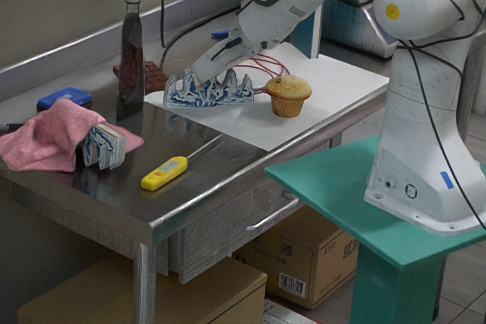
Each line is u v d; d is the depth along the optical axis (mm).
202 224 2095
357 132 4107
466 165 1961
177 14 2644
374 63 2567
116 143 2017
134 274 2061
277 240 2788
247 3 2204
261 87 2412
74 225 2231
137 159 2139
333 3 2608
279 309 2798
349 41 2616
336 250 2815
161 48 2561
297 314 2786
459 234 1934
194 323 2365
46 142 2152
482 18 1923
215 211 2115
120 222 1996
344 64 2552
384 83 2483
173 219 1996
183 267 2095
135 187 2054
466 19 1909
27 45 2335
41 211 2275
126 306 2397
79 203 2041
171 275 2501
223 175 2110
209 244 2134
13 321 2568
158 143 2195
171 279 2489
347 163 2116
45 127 2143
